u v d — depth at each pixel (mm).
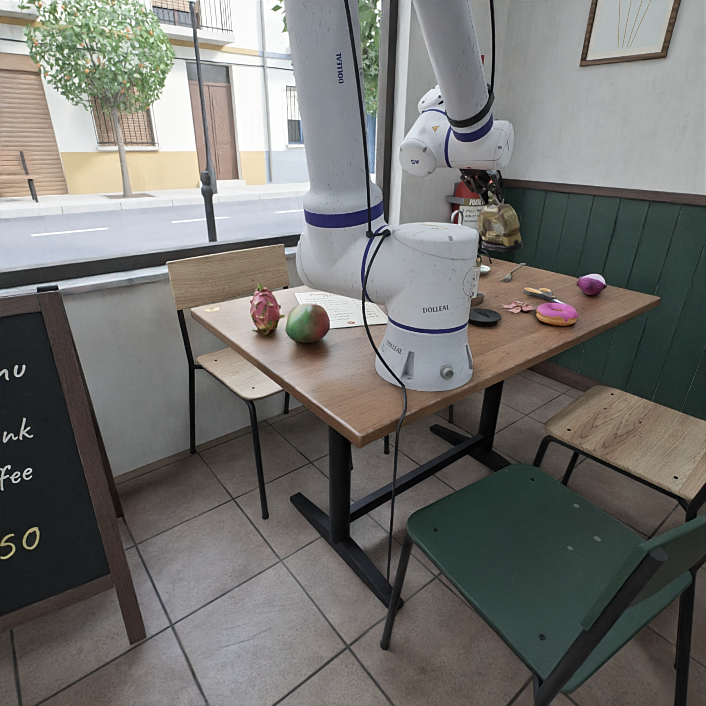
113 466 1724
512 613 774
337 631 1208
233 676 1103
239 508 1603
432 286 799
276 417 2124
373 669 1122
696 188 1800
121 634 1193
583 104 2039
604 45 1915
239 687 1082
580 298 1386
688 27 1696
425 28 769
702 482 1079
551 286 1497
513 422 2114
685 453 1179
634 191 1951
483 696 1071
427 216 2322
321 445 1936
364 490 1692
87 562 1093
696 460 1154
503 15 2181
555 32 2053
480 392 2361
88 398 1215
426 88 2042
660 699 1070
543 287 1485
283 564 1396
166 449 1841
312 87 742
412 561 1411
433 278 793
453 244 770
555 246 2295
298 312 1016
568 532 936
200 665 1125
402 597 1299
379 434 763
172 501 1629
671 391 2048
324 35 698
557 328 1162
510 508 995
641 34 1808
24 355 981
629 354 2148
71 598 1080
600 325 1189
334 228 850
